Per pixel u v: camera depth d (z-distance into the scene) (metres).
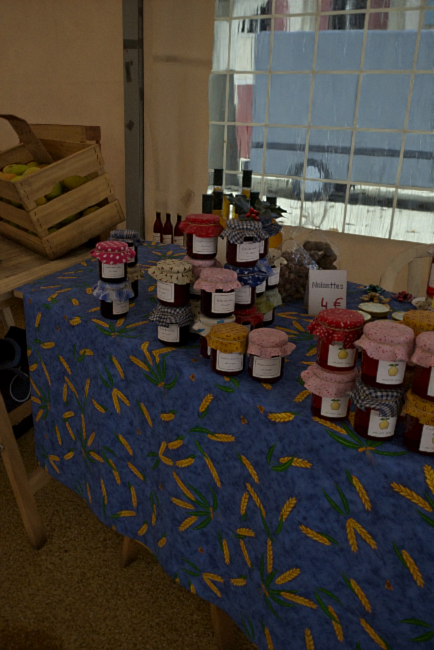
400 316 1.156
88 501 1.490
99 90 3.539
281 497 0.971
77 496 1.906
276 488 0.978
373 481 0.840
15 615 1.448
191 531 1.187
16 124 2.026
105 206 1.898
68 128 3.234
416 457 0.821
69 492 1.924
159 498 1.251
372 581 0.891
